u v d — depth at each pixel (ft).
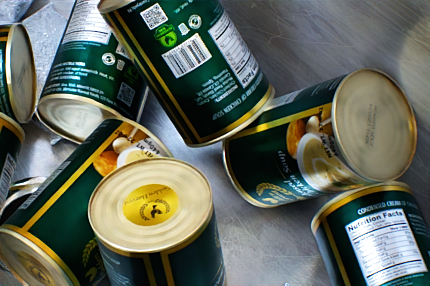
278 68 2.715
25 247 2.349
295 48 2.605
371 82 2.318
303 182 2.381
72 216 2.342
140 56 2.445
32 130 2.797
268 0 2.583
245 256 2.557
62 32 2.917
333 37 2.456
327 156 2.266
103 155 2.434
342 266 2.320
